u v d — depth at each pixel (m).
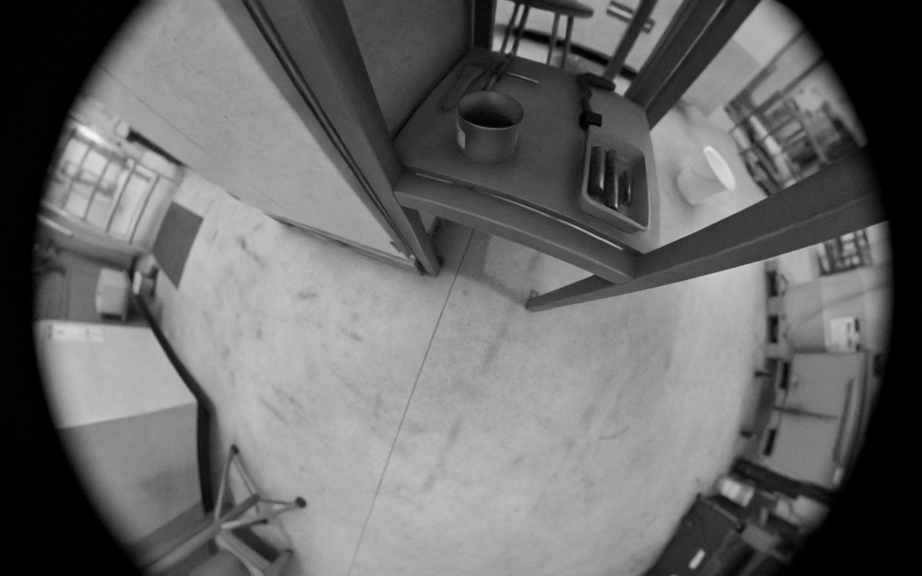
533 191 0.231
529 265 0.753
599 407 0.659
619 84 1.022
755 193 0.910
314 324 0.712
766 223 0.064
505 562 0.519
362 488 0.597
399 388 0.677
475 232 0.774
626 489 0.578
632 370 0.681
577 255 0.233
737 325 0.701
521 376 0.685
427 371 0.688
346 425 0.647
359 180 0.248
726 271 0.759
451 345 0.704
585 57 1.088
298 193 0.304
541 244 0.244
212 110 0.102
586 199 0.198
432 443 0.642
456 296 0.733
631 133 0.259
